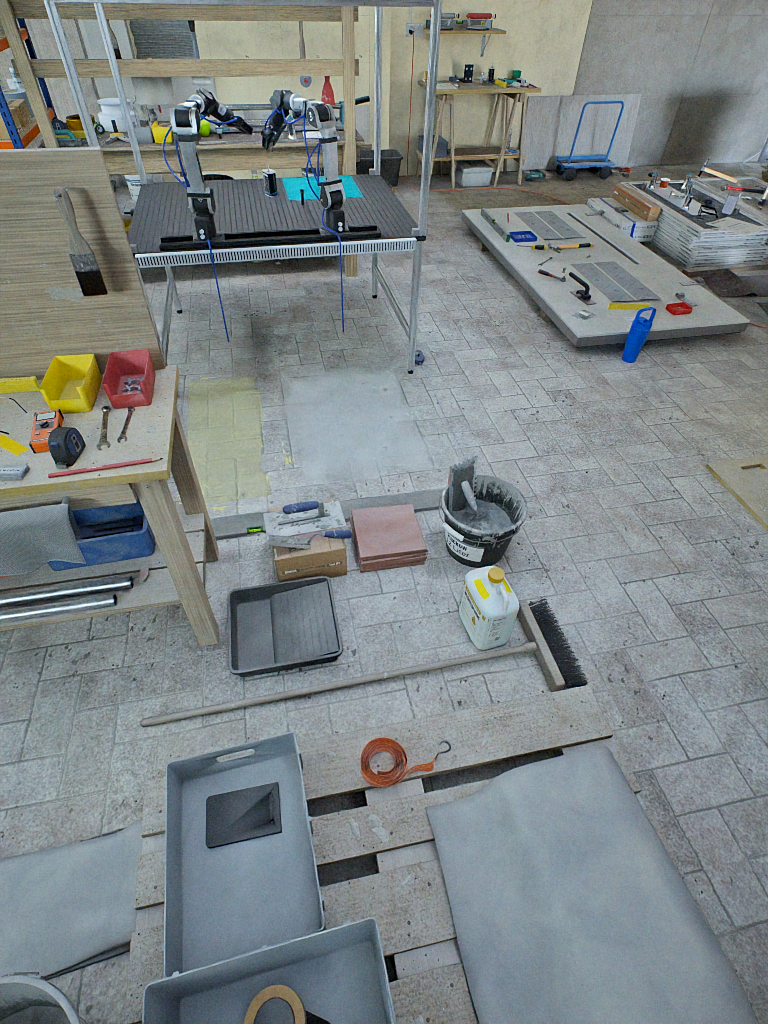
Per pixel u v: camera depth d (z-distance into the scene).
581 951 1.057
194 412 2.682
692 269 3.931
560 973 1.059
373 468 2.416
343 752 1.414
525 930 1.129
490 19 4.862
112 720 1.610
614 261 3.754
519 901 1.157
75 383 1.469
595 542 2.135
